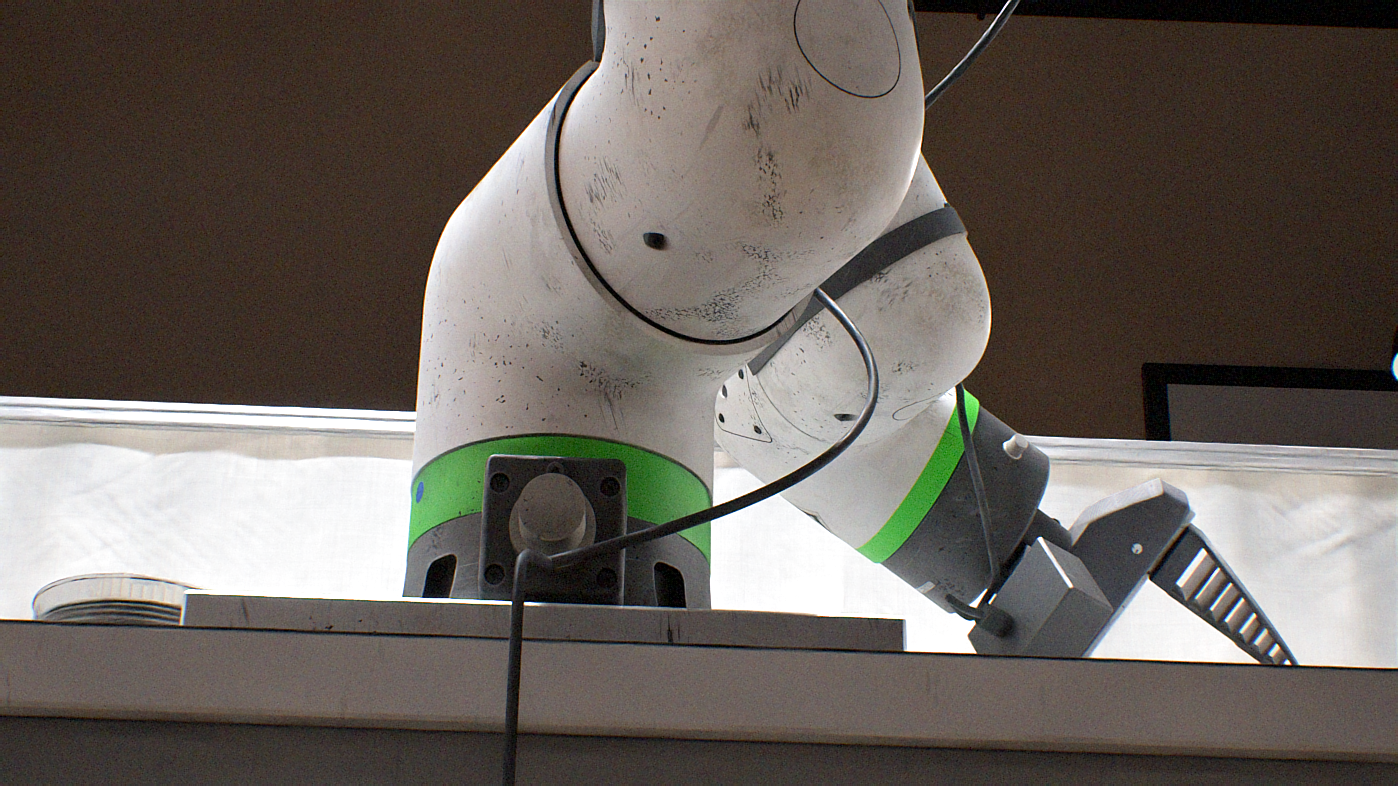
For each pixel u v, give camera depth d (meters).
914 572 1.259
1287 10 6.666
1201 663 0.847
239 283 6.194
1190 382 6.120
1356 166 6.458
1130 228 6.353
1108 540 1.270
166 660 0.827
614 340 0.944
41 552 2.230
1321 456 2.308
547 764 0.828
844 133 0.855
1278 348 6.216
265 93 6.439
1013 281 6.273
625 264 0.918
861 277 1.104
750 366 1.189
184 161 6.342
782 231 0.870
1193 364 6.142
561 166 0.937
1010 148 6.445
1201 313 6.252
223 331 6.134
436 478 0.977
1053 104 6.509
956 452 1.236
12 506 2.260
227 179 6.323
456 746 0.830
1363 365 6.203
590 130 0.916
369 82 6.465
